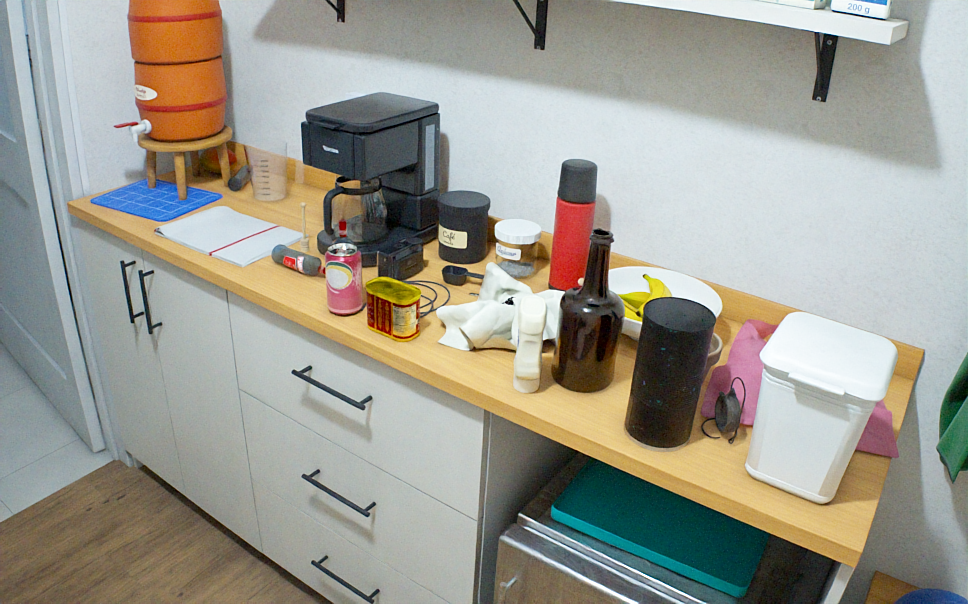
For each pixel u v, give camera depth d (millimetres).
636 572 1211
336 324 1359
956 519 1308
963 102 1085
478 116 1647
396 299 1277
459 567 1420
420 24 1650
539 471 1506
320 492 1618
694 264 1468
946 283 1193
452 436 1296
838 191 1255
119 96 1913
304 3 1832
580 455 1483
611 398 1190
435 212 1688
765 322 1405
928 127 1130
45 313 2257
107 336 2017
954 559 1333
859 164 1218
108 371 2098
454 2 1579
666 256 1498
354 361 1383
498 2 1518
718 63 1302
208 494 1972
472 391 1200
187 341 1739
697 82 1338
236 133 2165
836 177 1249
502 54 1556
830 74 1190
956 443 1122
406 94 1743
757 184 1338
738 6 1042
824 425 920
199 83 1781
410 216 1657
